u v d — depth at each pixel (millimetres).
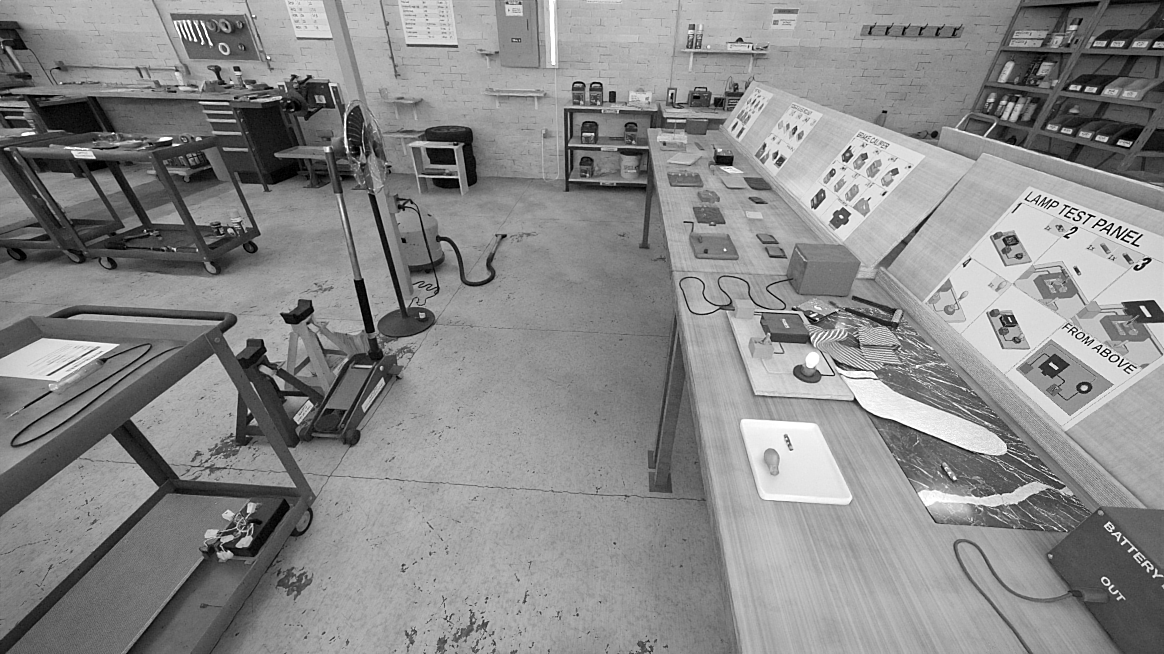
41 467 765
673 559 1464
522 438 1890
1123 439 640
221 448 1816
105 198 3302
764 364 867
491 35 4507
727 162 2300
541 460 1794
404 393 2111
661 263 3374
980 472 678
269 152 4793
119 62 4880
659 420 1653
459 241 3659
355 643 1247
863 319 1044
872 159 1411
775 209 1715
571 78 4680
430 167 4707
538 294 2938
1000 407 803
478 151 5172
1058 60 4146
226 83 4881
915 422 756
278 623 1285
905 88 4534
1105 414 668
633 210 4389
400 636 1263
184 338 1106
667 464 1617
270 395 1765
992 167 986
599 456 1817
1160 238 669
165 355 1058
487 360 2336
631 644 1257
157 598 1180
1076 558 529
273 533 1356
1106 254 729
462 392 2125
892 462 694
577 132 4982
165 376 969
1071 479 673
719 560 575
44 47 4843
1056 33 3952
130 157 2592
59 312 1145
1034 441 736
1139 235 695
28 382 970
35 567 1405
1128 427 639
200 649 1089
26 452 812
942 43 4301
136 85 4669
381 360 2077
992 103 4437
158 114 5170
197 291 2889
